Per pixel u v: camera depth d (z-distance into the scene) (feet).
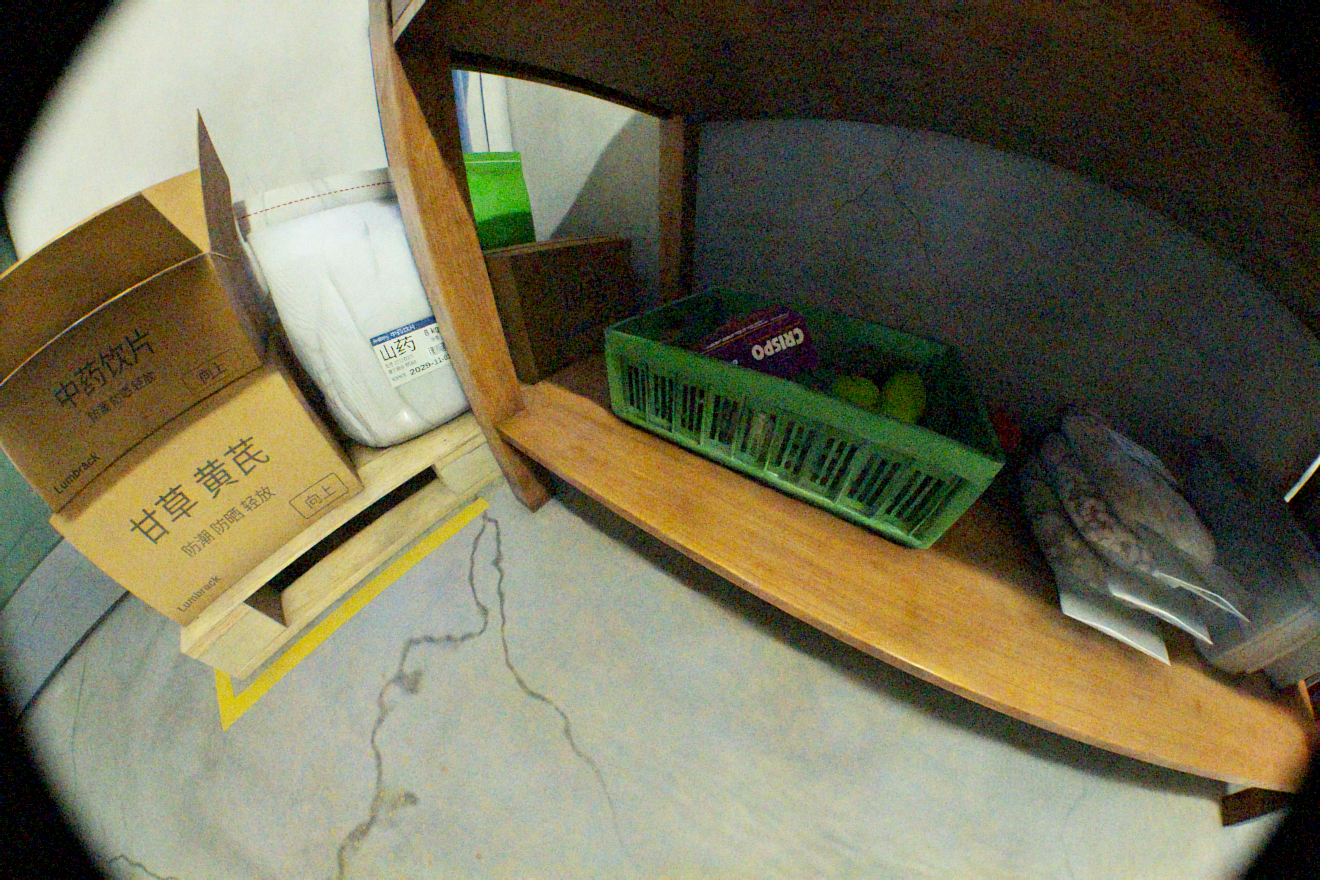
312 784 0.593
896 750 0.914
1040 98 0.428
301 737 0.718
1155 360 0.885
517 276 1.713
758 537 0.987
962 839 0.572
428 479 2.050
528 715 1.045
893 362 2.015
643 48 0.740
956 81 0.568
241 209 0.682
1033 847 0.426
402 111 0.574
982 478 0.664
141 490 0.432
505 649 1.247
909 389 1.300
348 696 0.931
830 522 1.034
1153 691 0.357
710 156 1.890
